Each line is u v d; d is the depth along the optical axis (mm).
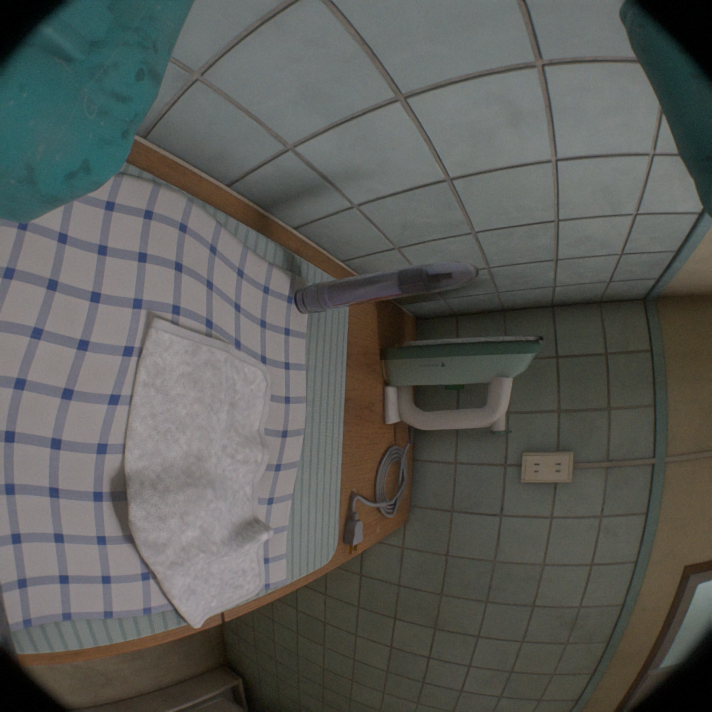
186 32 107
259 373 270
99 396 155
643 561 332
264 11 104
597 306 497
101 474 148
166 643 688
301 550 297
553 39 96
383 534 513
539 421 533
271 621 782
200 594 183
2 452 94
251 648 808
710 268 264
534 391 549
